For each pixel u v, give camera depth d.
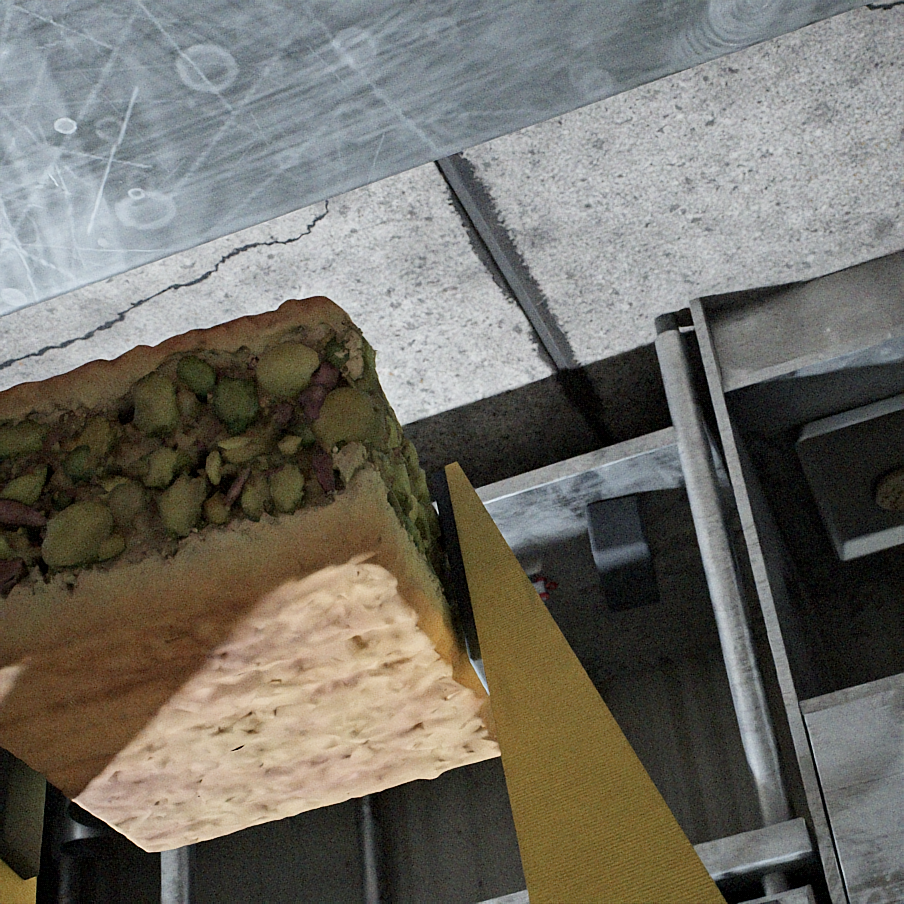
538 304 1.744
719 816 2.111
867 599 2.194
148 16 0.249
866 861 1.407
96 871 2.379
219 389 0.144
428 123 0.279
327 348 0.145
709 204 1.647
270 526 0.138
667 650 2.187
